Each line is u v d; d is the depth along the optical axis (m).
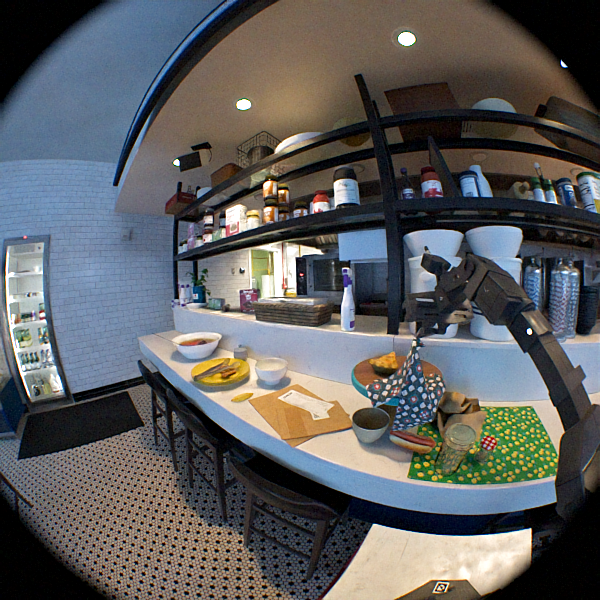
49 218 0.977
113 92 0.562
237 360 0.939
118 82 0.494
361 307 2.800
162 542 0.343
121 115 0.881
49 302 1.101
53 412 0.870
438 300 0.295
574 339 0.216
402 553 0.142
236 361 0.868
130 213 1.950
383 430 0.391
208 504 0.736
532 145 0.282
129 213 1.937
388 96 0.525
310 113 0.886
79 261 1.441
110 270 1.818
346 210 0.703
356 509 0.660
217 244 1.177
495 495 0.134
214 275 3.220
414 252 0.614
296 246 5.160
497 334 0.423
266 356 0.993
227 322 1.155
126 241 1.966
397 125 0.546
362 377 0.493
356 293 2.715
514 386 0.370
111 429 1.130
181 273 2.716
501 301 0.134
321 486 0.485
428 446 0.318
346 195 0.741
